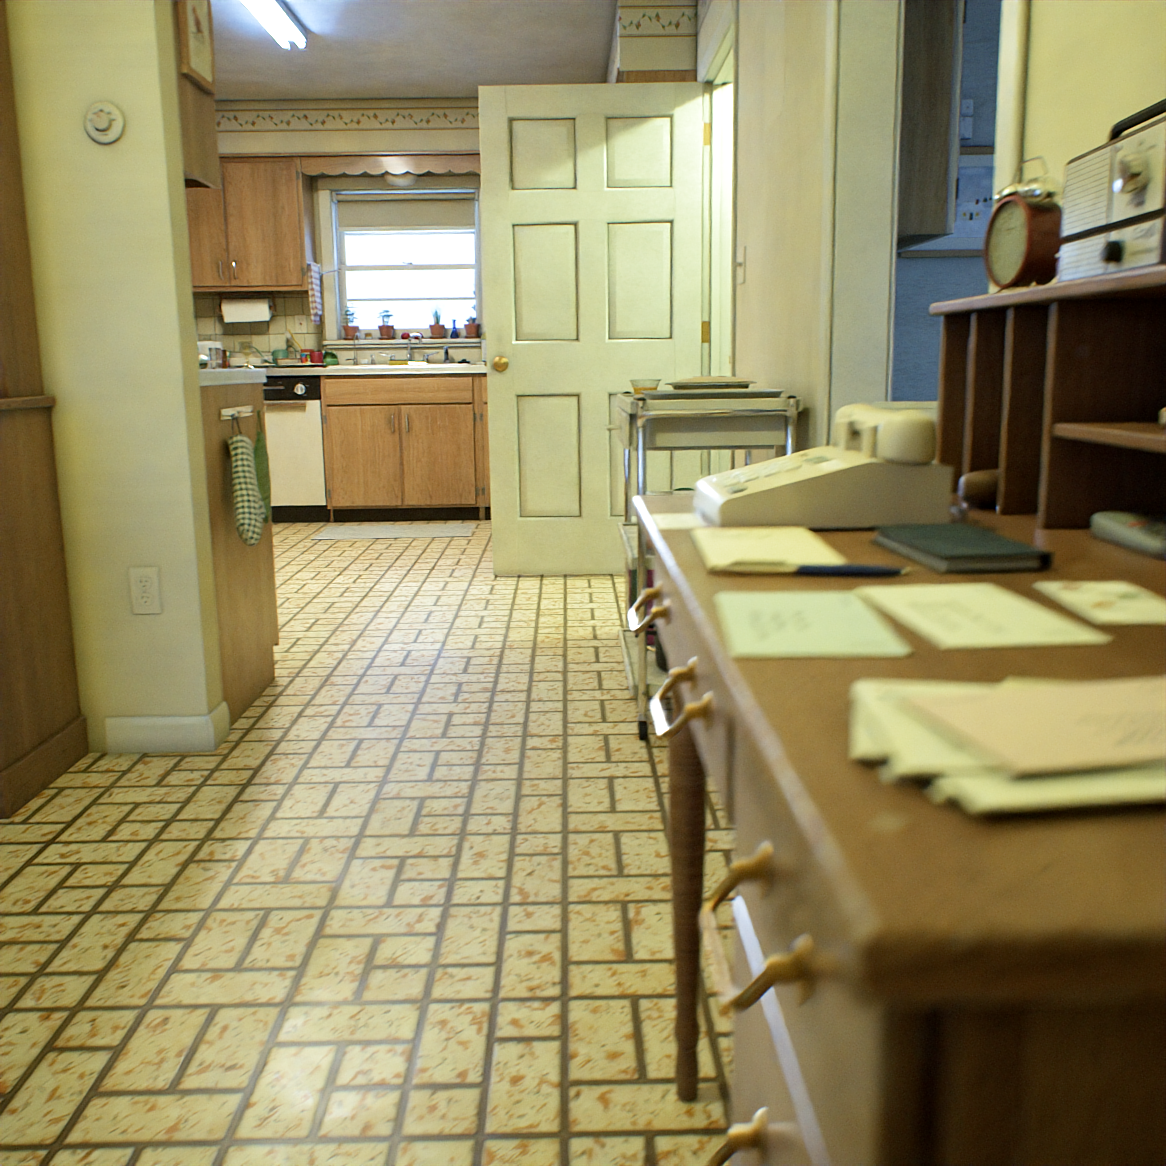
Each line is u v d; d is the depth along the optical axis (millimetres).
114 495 2696
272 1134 1399
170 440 2675
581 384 4886
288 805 2453
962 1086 343
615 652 3711
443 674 3477
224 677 2941
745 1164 665
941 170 2668
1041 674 565
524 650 3755
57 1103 1465
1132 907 325
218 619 2899
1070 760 413
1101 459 1032
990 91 3462
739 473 1170
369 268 7267
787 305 3001
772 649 616
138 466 2685
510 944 1850
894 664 588
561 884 2061
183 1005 1686
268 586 3387
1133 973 315
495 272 4808
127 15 2506
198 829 2332
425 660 3646
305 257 6857
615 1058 1542
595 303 4824
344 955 1823
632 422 2777
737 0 3727
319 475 6795
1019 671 571
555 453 4945
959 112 2672
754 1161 631
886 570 819
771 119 3184
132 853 2220
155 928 1920
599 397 4895
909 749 436
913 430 1023
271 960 1811
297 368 6651
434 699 3217
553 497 4980
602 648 3766
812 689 545
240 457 2975
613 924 1911
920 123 2648
